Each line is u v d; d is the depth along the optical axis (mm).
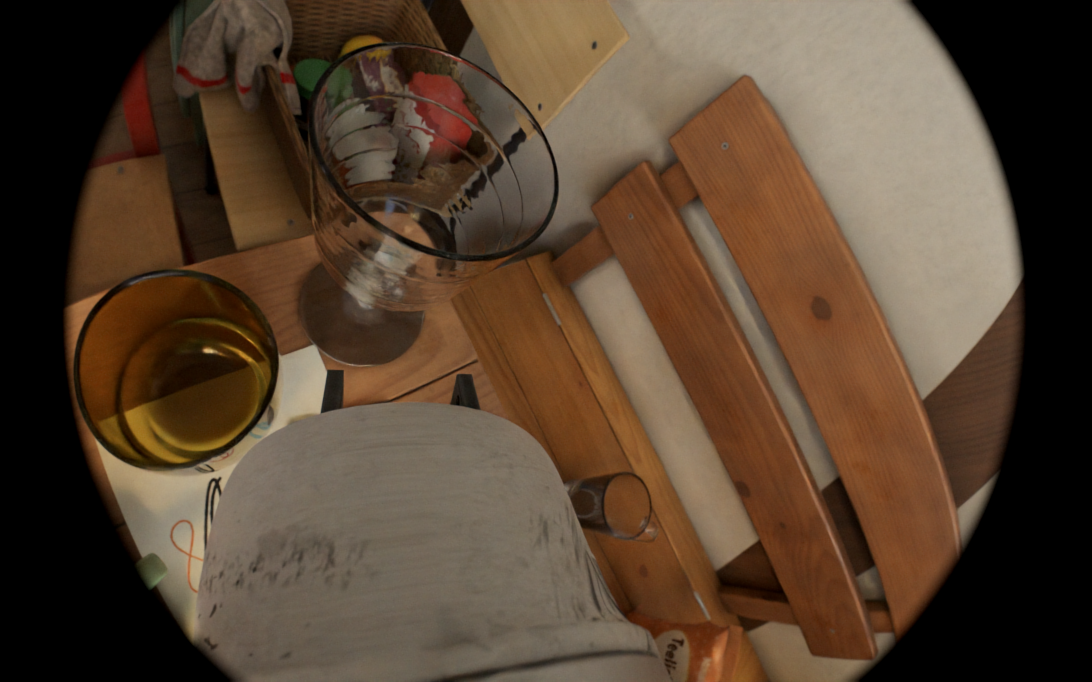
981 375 352
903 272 388
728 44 440
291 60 612
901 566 421
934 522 382
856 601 479
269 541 56
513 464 80
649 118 545
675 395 668
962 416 375
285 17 464
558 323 714
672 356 590
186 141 894
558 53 512
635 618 576
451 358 287
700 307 531
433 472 70
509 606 54
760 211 437
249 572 52
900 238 381
